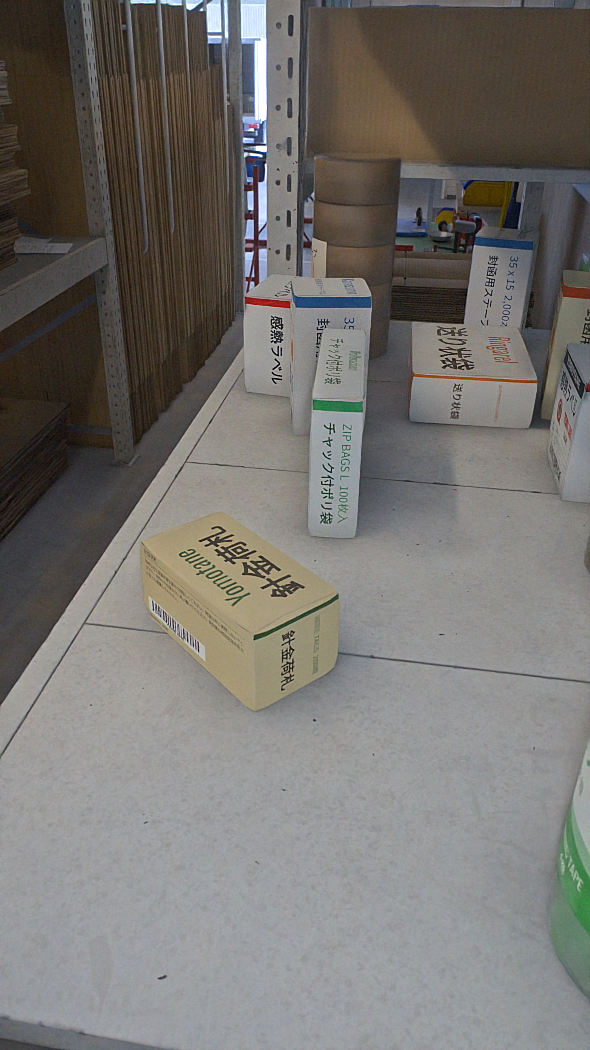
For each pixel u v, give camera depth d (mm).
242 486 776
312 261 1063
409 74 1175
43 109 3383
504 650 568
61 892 402
